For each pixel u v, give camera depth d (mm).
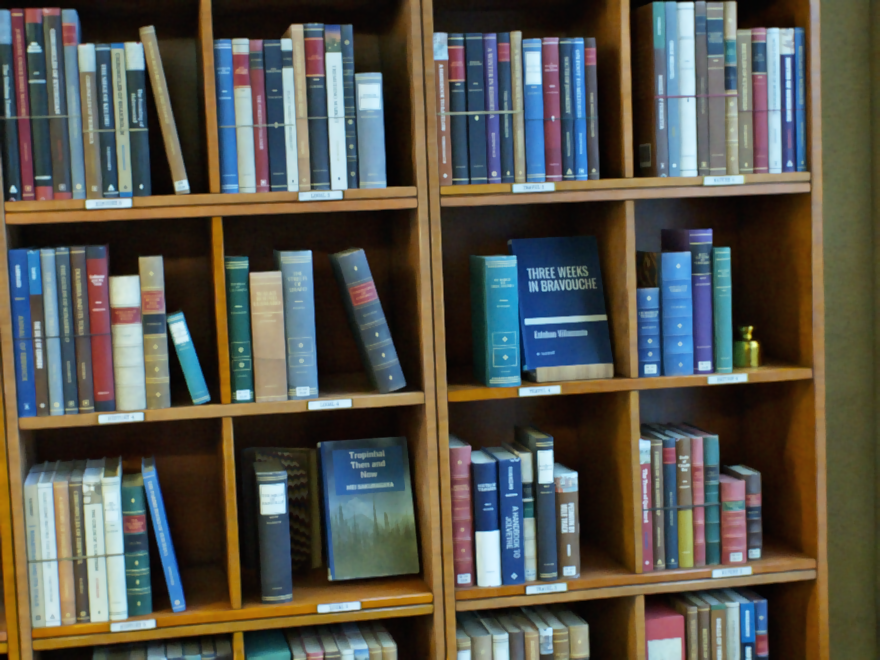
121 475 2607
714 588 2807
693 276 2647
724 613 2708
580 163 2577
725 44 2615
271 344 2507
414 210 2563
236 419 2844
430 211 2531
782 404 2831
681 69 2603
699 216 2985
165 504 2832
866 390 3242
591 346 2686
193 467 2836
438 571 2586
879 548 3257
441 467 2570
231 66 2462
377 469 2693
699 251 2641
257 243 2824
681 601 2750
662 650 2694
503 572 2622
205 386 2505
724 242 2999
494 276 2568
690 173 2620
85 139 2423
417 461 2672
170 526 2838
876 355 3221
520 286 2695
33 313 2426
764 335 2896
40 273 2431
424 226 2531
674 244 2720
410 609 2583
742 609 2714
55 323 2435
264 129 2477
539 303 2692
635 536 2654
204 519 2849
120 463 2631
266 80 2470
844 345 3223
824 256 3197
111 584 2494
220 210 2465
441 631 2596
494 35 2538
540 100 2557
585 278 2720
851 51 3170
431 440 2564
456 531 2614
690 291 2643
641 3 2845
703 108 2614
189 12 2722
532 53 2545
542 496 2623
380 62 2836
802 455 2755
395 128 2709
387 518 2672
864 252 3214
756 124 2644
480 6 2795
